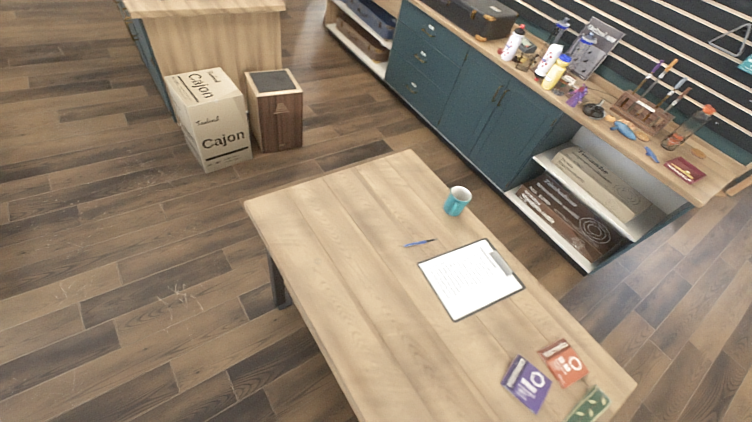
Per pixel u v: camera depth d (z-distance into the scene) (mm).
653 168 1637
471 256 1158
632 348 1971
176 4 1804
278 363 1567
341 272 1031
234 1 1955
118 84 2570
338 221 1150
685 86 1799
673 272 2427
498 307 1057
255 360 1557
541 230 2384
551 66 1906
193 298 1679
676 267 2465
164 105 2520
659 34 1810
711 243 2715
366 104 3028
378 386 849
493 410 865
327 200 1199
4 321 1467
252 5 1967
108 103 2422
